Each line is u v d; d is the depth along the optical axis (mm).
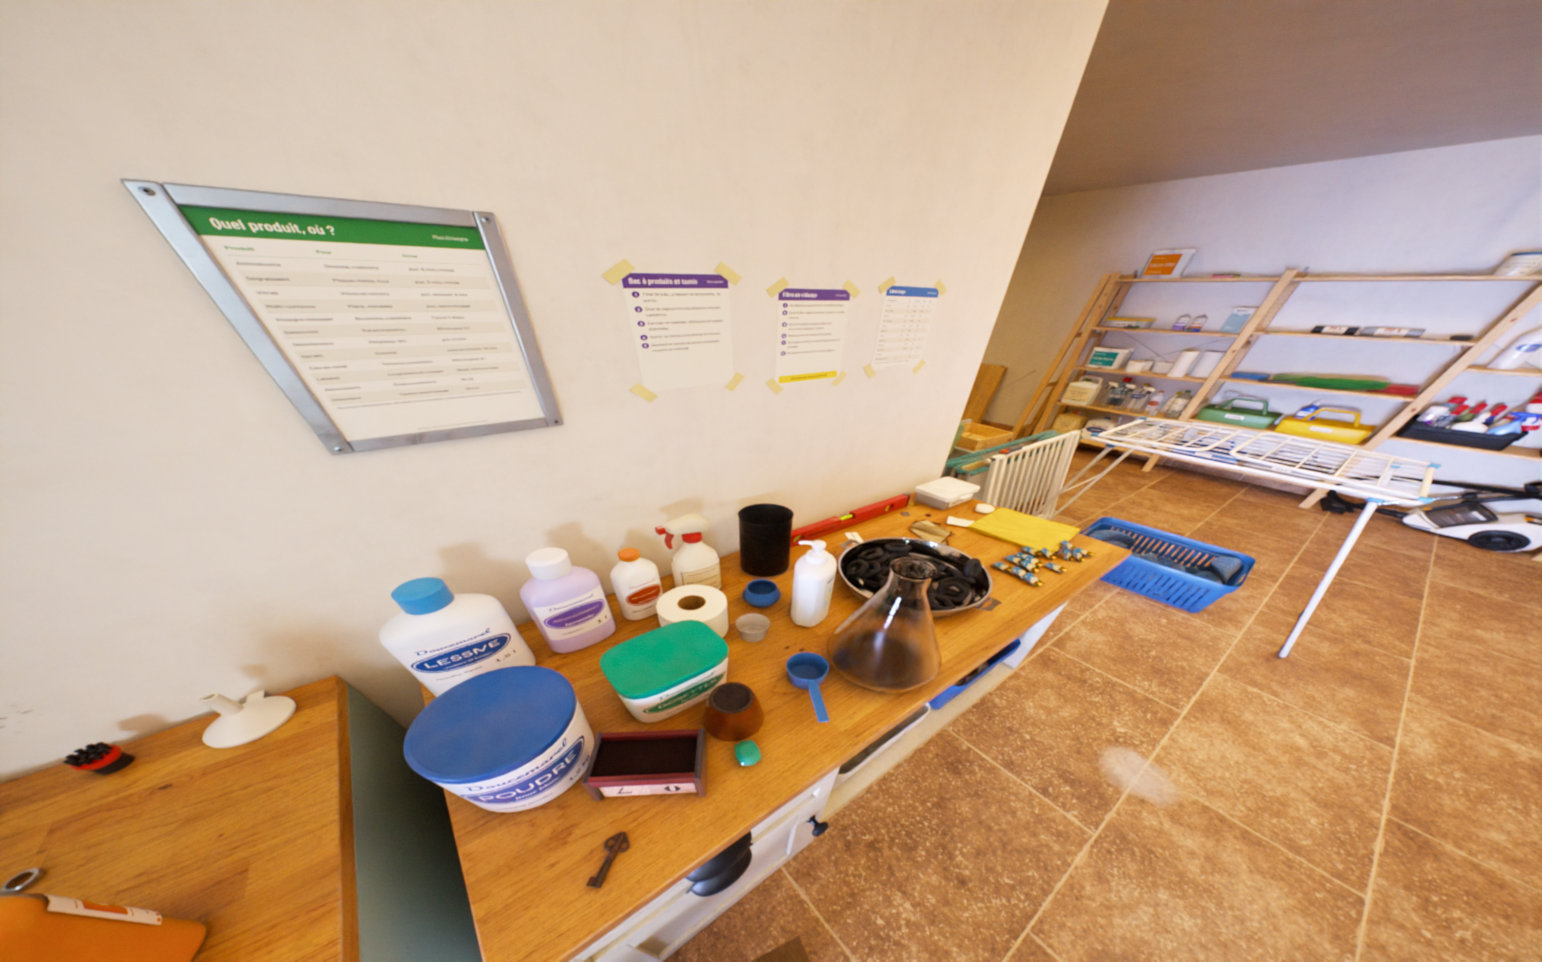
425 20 379
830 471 1074
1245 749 1312
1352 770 1258
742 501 959
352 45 366
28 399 378
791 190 633
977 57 673
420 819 653
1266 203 2631
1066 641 1712
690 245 601
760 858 812
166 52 324
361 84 379
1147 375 3142
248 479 487
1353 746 1326
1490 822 1137
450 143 427
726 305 678
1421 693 1509
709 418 784
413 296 472
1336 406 2772
